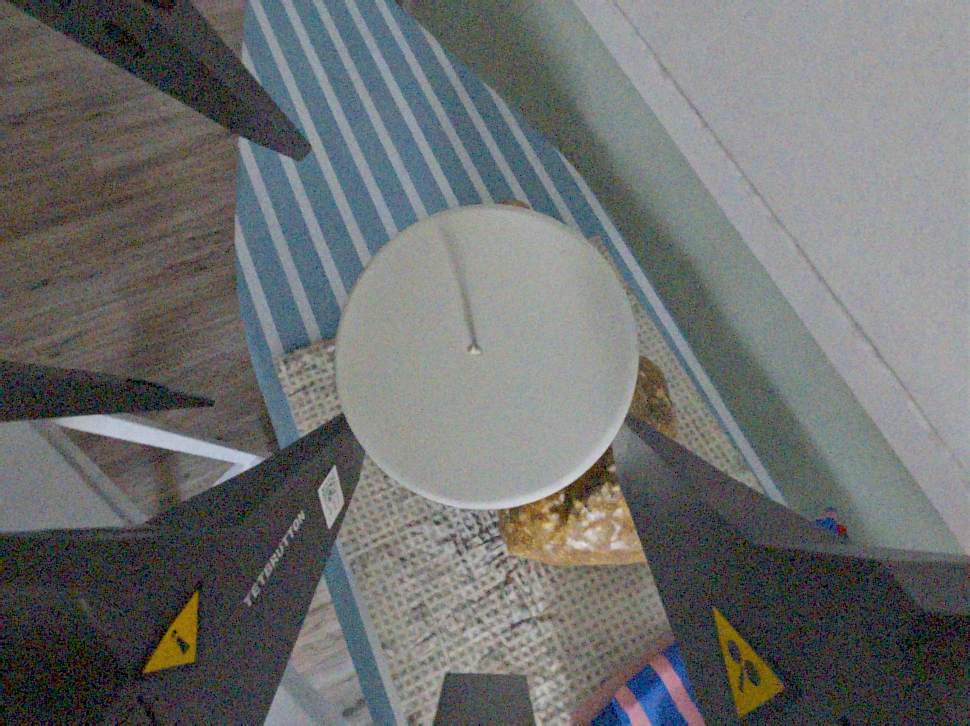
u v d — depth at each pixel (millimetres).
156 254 1343
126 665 53
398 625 325
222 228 1387
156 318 1280
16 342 1230
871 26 252
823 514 420
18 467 390
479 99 492
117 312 1277
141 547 55
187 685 64
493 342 101
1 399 83
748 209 362
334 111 472
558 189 461
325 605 1083
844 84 274
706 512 80
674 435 312
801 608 60
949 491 302
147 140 1470
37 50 1555
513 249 103
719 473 89
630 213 513
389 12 524
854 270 311
